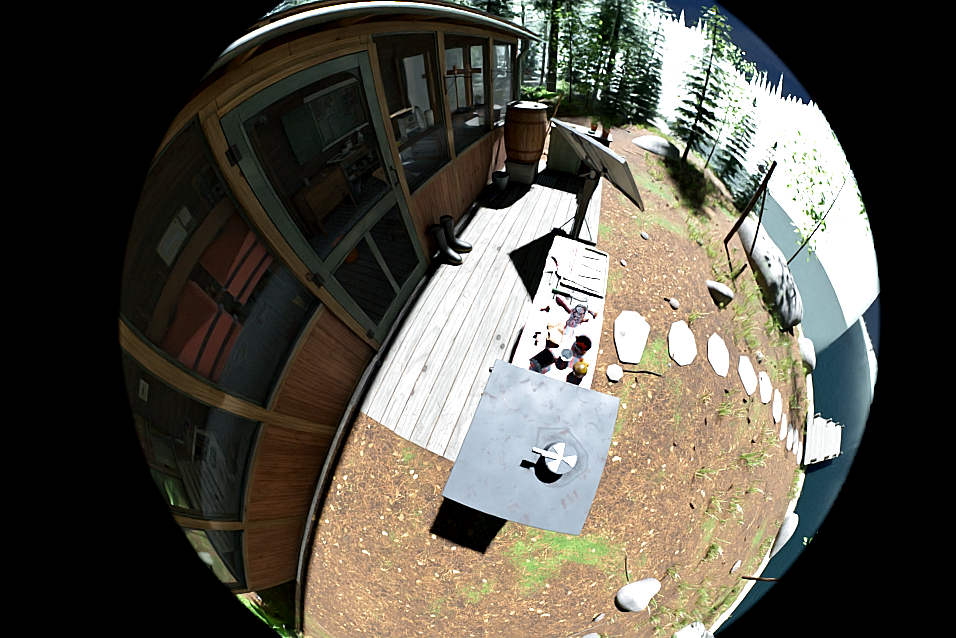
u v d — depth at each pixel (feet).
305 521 3.254
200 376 1.253
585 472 1.865
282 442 2.993
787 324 6.836
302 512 3.241
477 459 1.960
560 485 1.818
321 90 4.755
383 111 3.036
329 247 8.191
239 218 1.712
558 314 4.030
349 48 1.385
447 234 7.114
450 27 2.676
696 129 11.722
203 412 3.450
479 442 2.041
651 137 14.560
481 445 2.027
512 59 6.427
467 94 8.689
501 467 1.923
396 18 1.636
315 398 3.993
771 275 7.478
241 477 1.727
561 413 2.167
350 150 8.222
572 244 4.795
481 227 8.313
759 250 8.474
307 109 4.769
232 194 1.307
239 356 5.546
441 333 6.257
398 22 1.616
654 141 14.331
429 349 6.030
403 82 8.451
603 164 5.101
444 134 5.441
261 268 2.396
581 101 26.007
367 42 1.581
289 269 2.828
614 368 5.613
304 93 4.150
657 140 14.240
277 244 2.347
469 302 6.727
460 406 5.330
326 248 8.178
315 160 6.980
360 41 1.455
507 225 8.366
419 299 6.791
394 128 10.196
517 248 7.765
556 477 1.859
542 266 7.377
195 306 1.220
